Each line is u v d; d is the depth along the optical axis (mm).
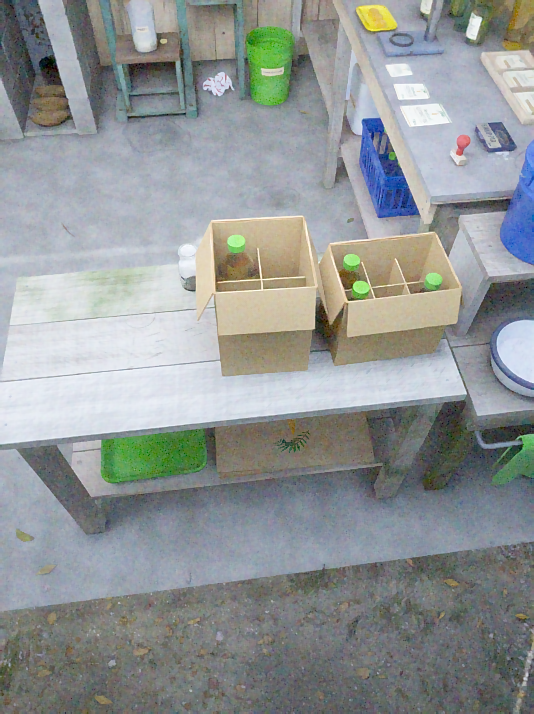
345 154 2557
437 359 1336
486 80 1681
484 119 1567
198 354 1335
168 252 2511
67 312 1401
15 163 2849
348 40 2194
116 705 1538
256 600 1695
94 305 1415
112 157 2887
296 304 1092
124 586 1712
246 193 2744
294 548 1784
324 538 1803
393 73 1694
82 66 2763
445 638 1644
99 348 1341
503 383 1435
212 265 1106
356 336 1236
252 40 3052
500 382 1452
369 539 1803
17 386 1277
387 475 1720
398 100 1614
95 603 1684
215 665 1596
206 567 1747
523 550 1791
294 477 1919
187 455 1775
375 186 2267
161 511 1845
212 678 1578
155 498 1870
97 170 2827
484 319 1569
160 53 2821
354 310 1143
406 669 1597
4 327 2262
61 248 2516
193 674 1582
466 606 1694
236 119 3091
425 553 1781
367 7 1906
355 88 2515
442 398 1285
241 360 1254
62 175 2801
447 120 1559
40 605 1678
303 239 1195
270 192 2751
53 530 1805
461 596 1710
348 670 1594
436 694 1563
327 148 2626
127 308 1411
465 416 1514
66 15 2515
